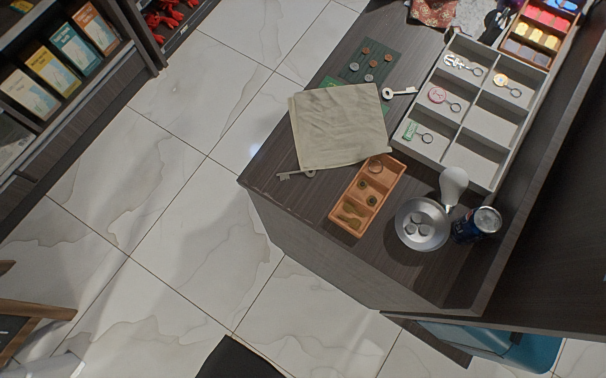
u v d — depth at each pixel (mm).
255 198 886
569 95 737
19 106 1599
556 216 604
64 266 1669
